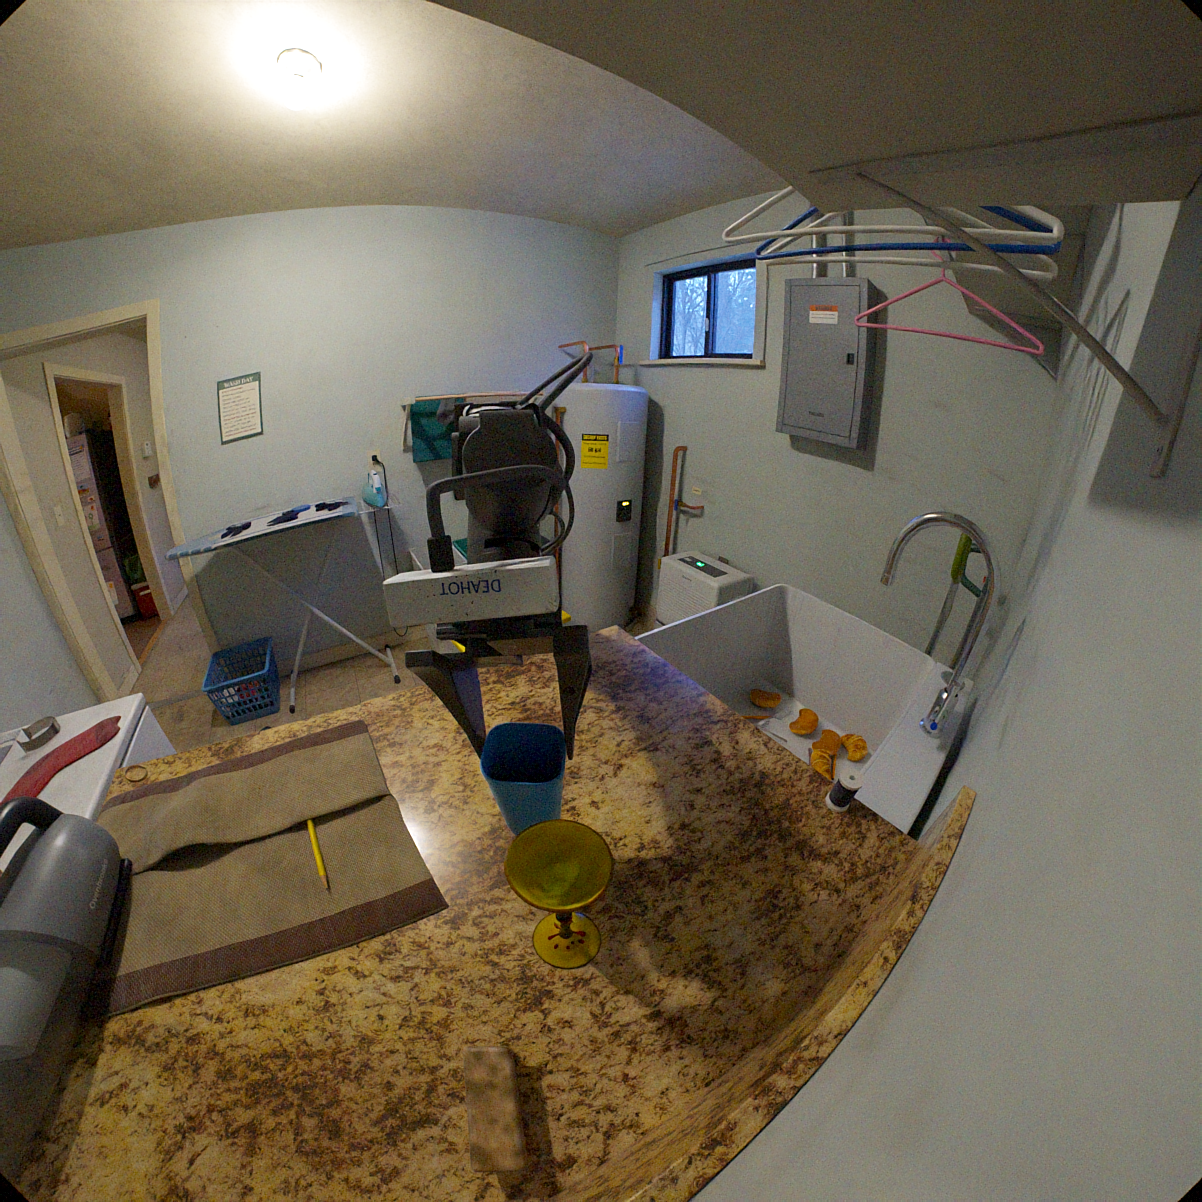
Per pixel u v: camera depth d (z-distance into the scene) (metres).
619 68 0.101
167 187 0.429
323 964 0.193
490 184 1.168
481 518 0.257
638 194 1.315
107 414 1.623
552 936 0.253
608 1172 0.079
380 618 2.120
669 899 0.301
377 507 1.593
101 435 1.465
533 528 0.302
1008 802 0.165
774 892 0.297
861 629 0.905
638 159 0.996
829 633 0.986
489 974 0.225
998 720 0.336
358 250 1.225
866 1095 0.058
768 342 1.458
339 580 1.899
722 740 0.487
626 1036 0.184
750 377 1.596
